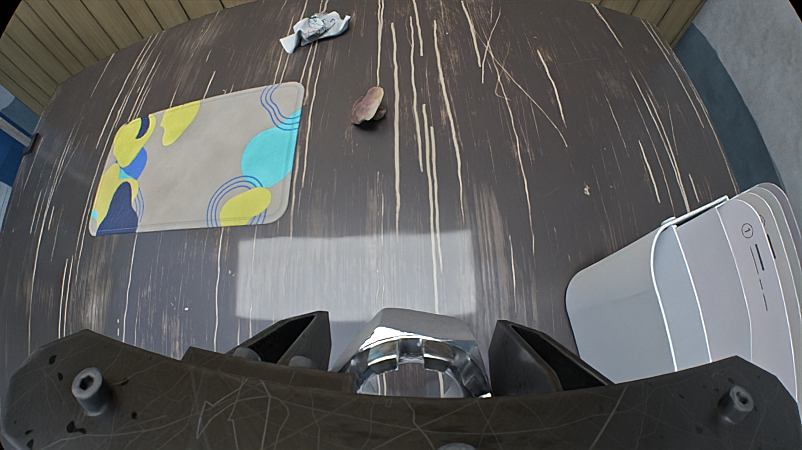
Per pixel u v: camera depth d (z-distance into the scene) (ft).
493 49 1.505
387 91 1.410
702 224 0.551
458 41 1.520
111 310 1.114
